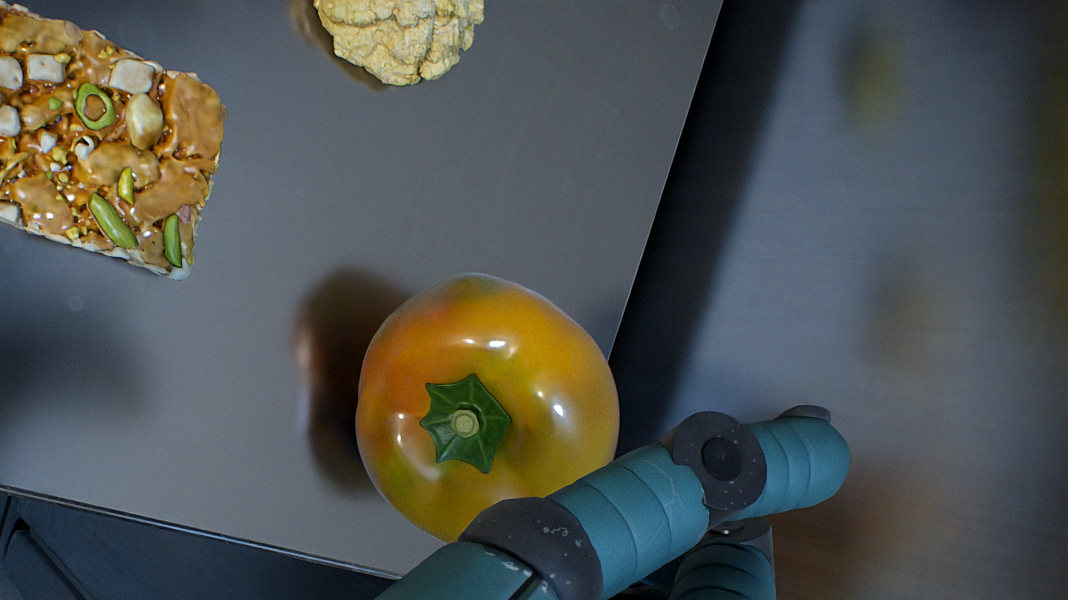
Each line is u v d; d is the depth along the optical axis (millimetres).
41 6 230
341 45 268
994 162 278
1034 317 260
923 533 272
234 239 270
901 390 287
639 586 172
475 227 312
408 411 277
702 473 125
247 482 289
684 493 122
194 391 273
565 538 115
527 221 322
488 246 316
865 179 312
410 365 267
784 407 318
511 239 321
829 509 298
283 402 289
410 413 277
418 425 278
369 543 317
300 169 276
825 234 320
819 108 332
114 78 231
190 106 243
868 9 323
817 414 137
